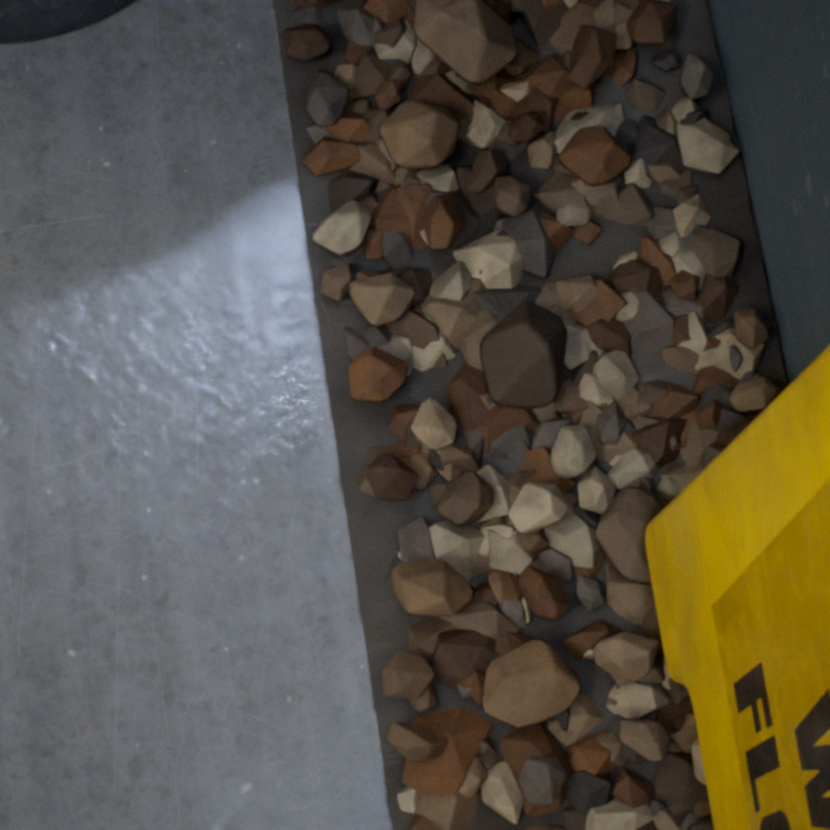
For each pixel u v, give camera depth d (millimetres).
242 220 962
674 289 938
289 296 952
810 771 610
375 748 898
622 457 921
